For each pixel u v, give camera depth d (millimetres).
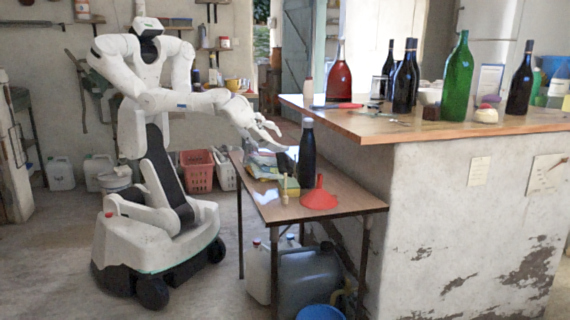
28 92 2970
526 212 1491
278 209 1205
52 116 3101
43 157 3178
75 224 2586
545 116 1479
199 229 1885
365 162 1413
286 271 1554
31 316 1714
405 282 1405
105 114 3221
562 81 2269
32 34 2879
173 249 1718
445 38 3991
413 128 1225
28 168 2973
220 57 3360
